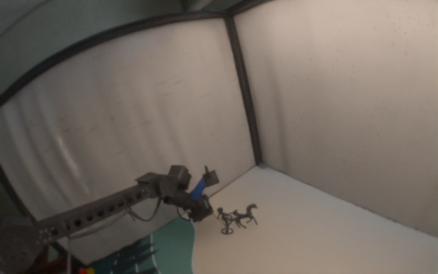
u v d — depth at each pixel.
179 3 1.186
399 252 0.228
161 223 0.640
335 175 0.532
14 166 0.224
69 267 0.111
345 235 0.402
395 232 0.299
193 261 0.471
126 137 0.494
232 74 0.689
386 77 0.273
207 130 0.677
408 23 0.150
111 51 0.399
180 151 0.629
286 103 0.598
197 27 0.546
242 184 0.794
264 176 0.805
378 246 0.300
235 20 0.586
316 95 0.481
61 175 0.364
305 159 0.639
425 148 0.221
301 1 0.352
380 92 0.305
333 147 0.502
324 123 0.498
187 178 0.506
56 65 0.293
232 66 0.679
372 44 0.267
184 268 0.447
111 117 0.452
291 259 0.405
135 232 0.567
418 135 0.235
